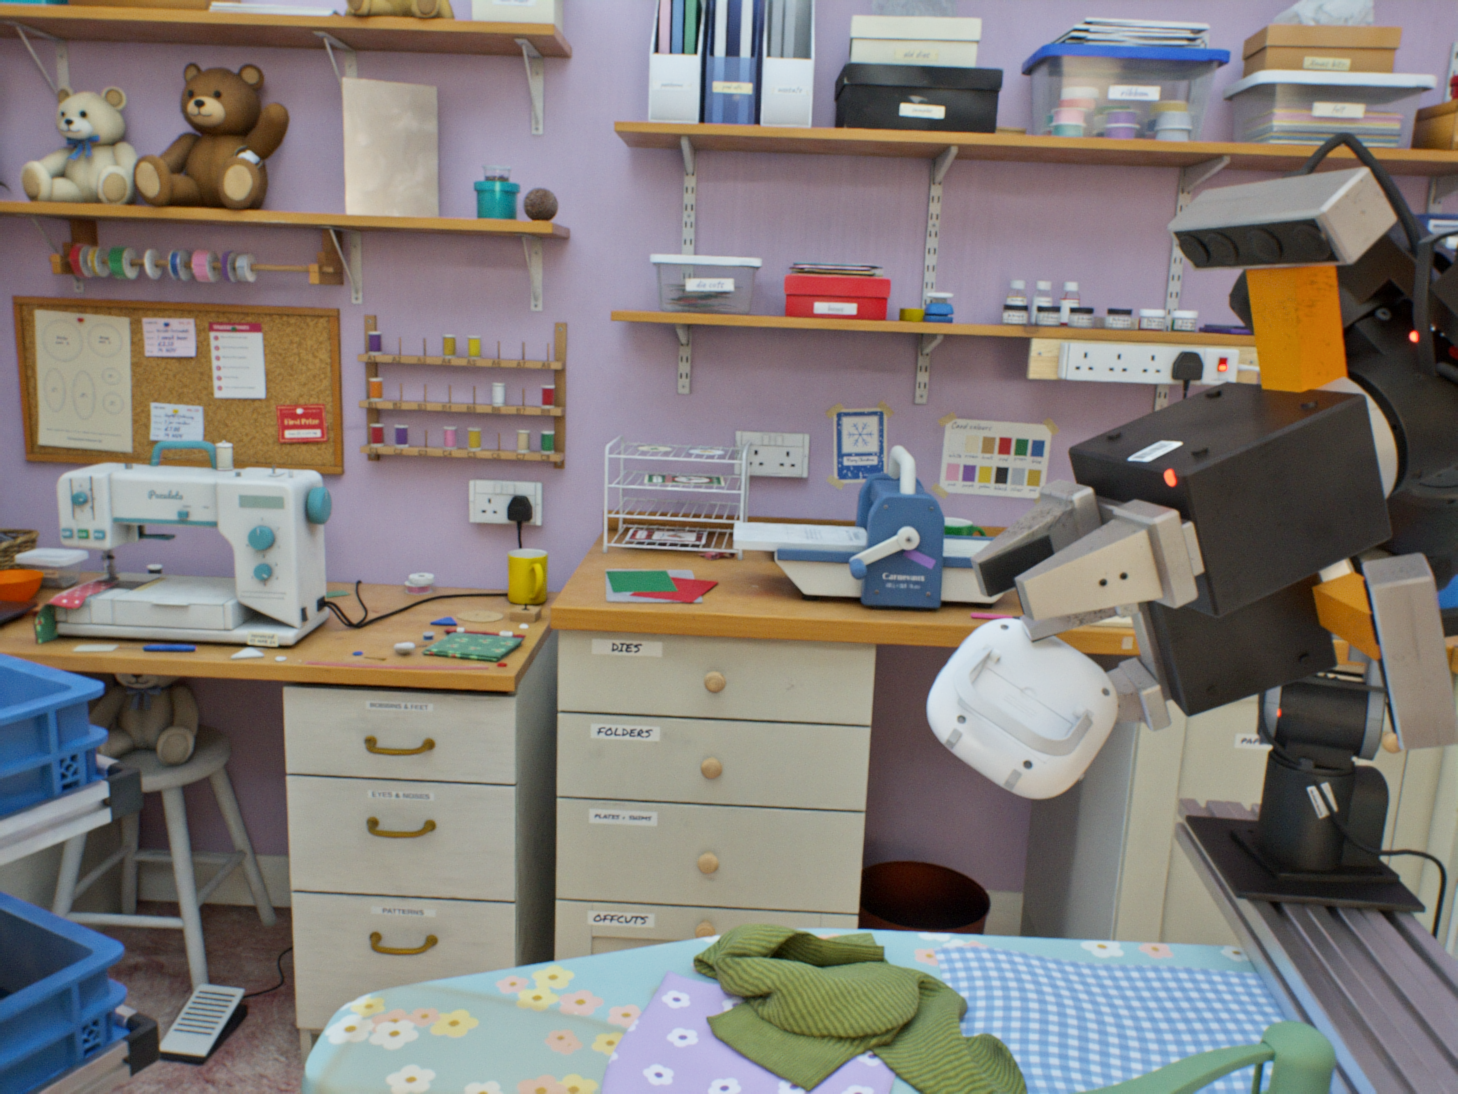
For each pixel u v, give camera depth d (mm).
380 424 2342
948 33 2013
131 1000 2249
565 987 820
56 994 756
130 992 2273
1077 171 2245
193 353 2346
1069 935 2185
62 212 2119
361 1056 738
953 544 1984
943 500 2383
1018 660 631
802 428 2361
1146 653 639
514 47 2151
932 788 2510
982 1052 758
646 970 844
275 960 2399
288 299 2338
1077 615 620
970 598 1879
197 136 2195
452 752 1935
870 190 2263
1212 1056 684
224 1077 2043
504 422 2376
